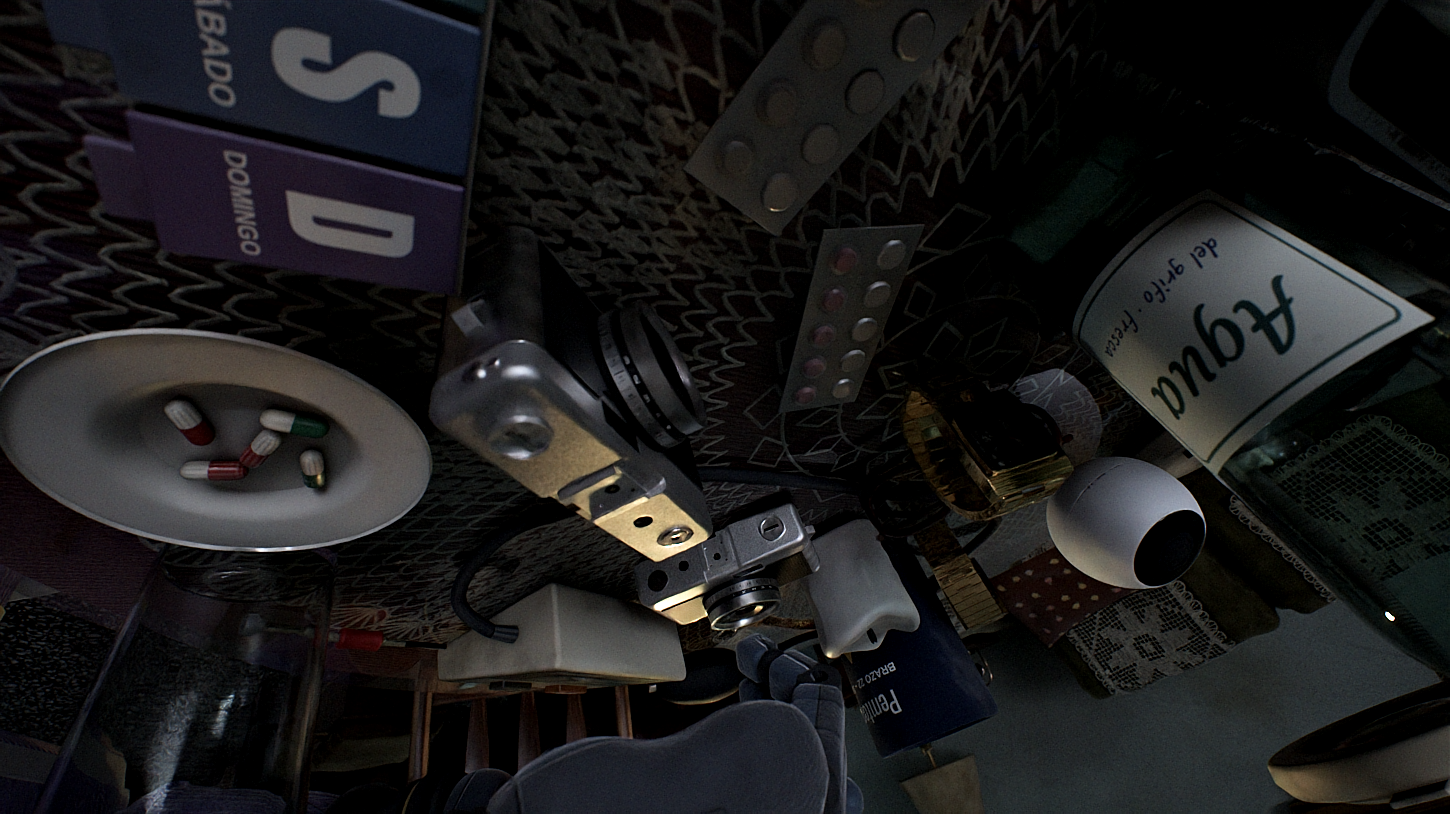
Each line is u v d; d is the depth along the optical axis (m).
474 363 0.113
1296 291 0.125
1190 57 0.158
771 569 0.314
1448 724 0.190
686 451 0.198
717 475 0.266
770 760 0.132
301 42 0.085
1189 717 1.453
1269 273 0.130
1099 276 0.166
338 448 0.186
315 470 0.182
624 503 0.155
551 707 1.944
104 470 0.155
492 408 0.113
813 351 0.225
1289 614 1.314
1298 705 1.270
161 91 0.083
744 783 0.127
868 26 0.135
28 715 1.609
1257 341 0.129
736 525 0.314
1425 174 0.141
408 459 0.188
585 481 0.144
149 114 0.086
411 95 0.095
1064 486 0.399
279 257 0.109
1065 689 1.741
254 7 0.080
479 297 0.133
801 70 0.139
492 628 0.291
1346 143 0.184
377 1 0.084
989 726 1.936
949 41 0.143
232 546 0.195
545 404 0.117
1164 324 0.148
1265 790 1.291
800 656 0.204
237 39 0.082
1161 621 1.280
